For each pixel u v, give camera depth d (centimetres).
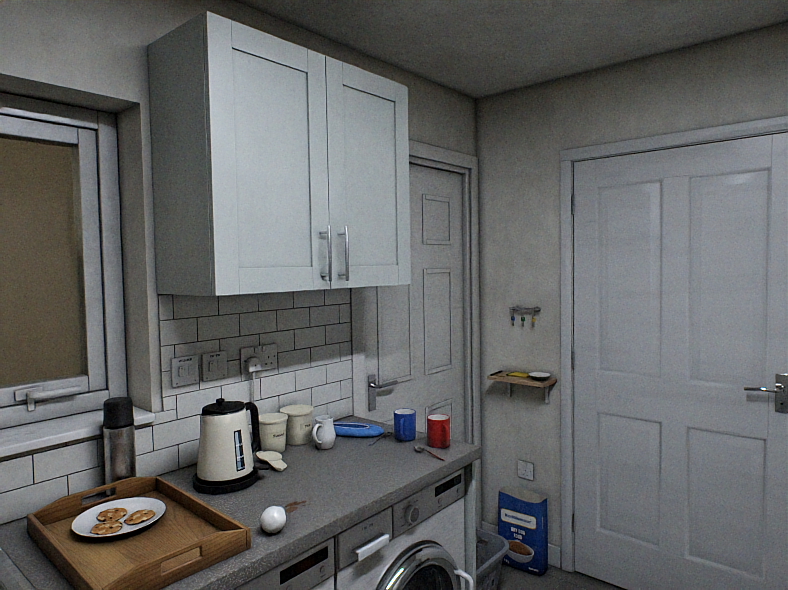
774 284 207.3
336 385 214.2
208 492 146.4
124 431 143.4
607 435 252.1
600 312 252.4
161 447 160.6
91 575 107.0
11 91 143.3
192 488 150.6
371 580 150.7
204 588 104.5
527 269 274.1
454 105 274.3
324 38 207.6
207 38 135.8
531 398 275.9
